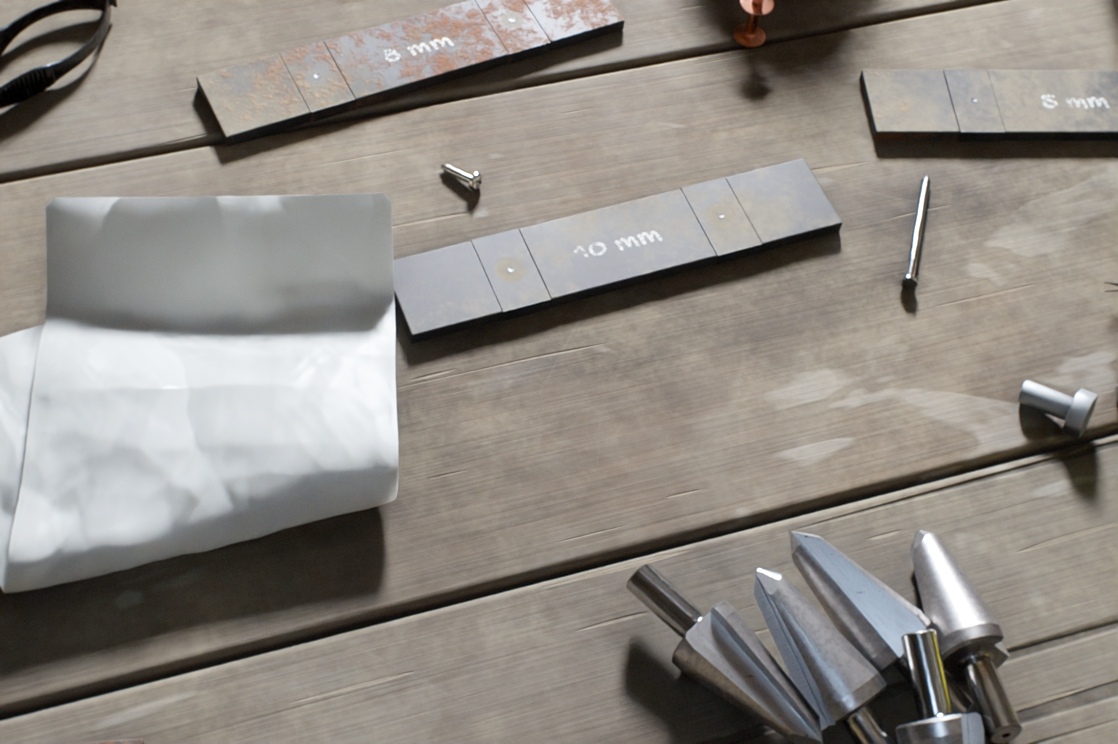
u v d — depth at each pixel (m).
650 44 0.596
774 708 0.440
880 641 0.448
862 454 0.504
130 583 0.461
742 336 0.526
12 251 0.523
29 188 0.537
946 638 0.450
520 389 0.508
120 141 0.552
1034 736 0.456
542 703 0.451
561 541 0.479
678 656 0.447
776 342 0.526
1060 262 0.553
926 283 0.544
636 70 0.589
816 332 0.529
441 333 0.515
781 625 0.450
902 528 0.491
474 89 0.578
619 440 0.500
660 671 0.459
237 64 0.575
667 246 0.538
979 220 0.561
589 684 0.455
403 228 0.540
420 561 0.472
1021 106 0.586
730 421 0.507
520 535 0.479
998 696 0.442
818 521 0.490
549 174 0.558
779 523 0.489
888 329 0.532
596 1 0.600
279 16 0.590
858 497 0.499
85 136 0.552
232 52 0.578
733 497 0.492
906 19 0.615
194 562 0.467
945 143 0.580
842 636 0.446
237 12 0.590
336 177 0.550
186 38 0.580
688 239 0.540
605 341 0.521
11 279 0.517
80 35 0.577
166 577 0.463
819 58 0.599
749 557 0.481
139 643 0.452
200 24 0.585
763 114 0.581
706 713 0.453
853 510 0.493
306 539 0.473
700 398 0.511
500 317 0.520
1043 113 0.585
